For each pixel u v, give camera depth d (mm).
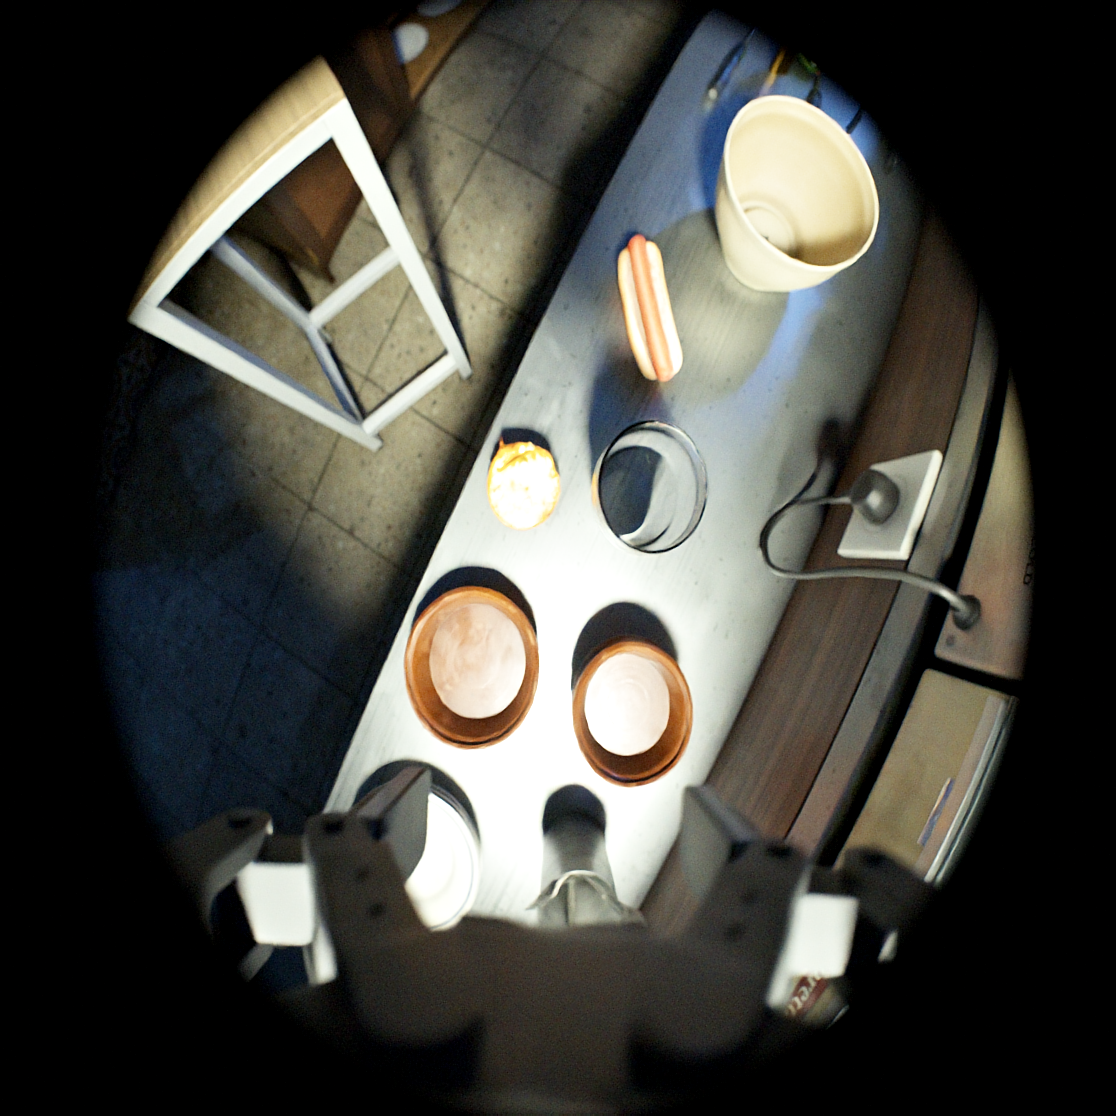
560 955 54
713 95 439
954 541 275
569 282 447
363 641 1343
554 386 448
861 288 453
